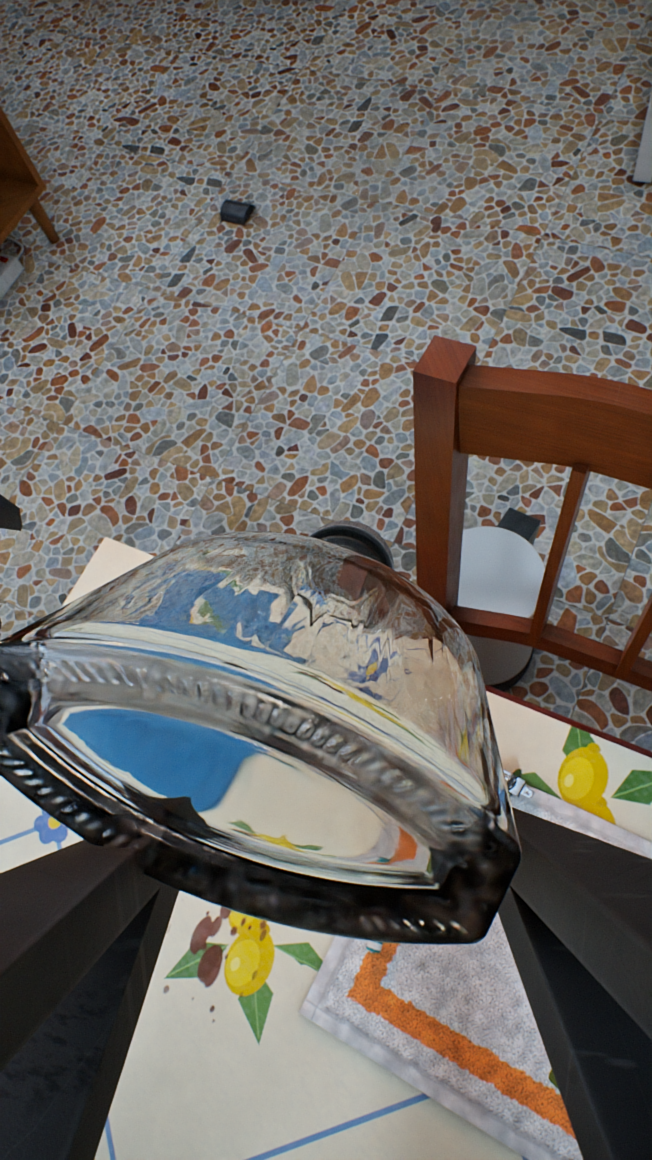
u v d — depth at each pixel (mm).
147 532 1613
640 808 549
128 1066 537
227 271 1880
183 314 1847
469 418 541
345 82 2093
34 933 83
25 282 1987
